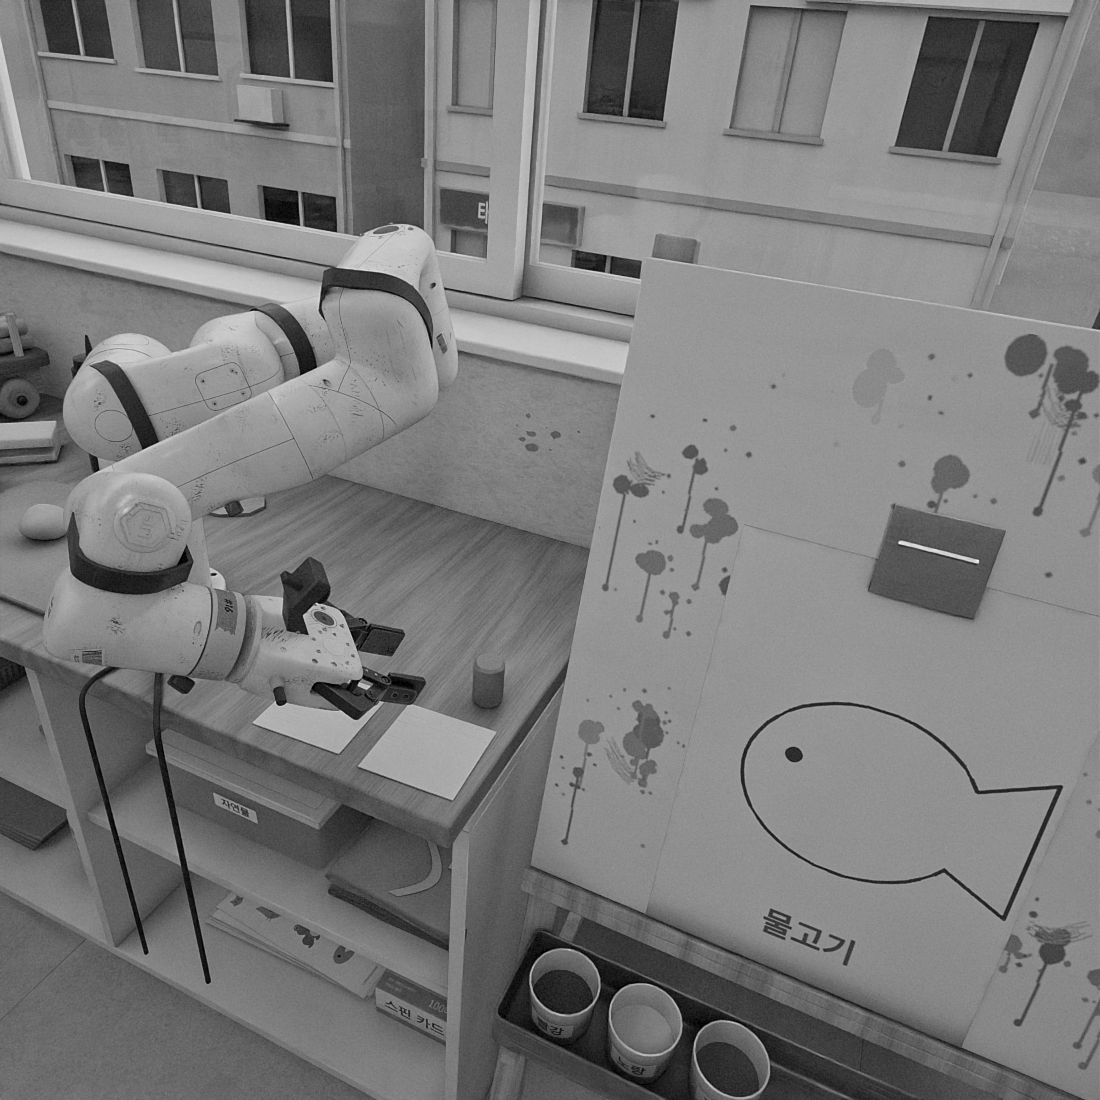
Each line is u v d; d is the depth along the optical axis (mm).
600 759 808
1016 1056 723
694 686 752
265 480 721
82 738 1081
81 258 1318
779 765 737
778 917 775
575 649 788
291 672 683
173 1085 1165
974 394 610
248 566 1066
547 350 1087
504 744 822
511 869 969
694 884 801
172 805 855
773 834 756
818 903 756
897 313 616
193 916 943
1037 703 644
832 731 711
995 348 597
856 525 664
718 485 698
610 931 1434
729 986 1363
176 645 634
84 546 589
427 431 1214
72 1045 1200
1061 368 585
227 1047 1215
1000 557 630
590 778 818
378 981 1180
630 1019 825
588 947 1404
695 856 793
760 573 701
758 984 778
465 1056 1005
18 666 1326
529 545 1174
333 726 822
